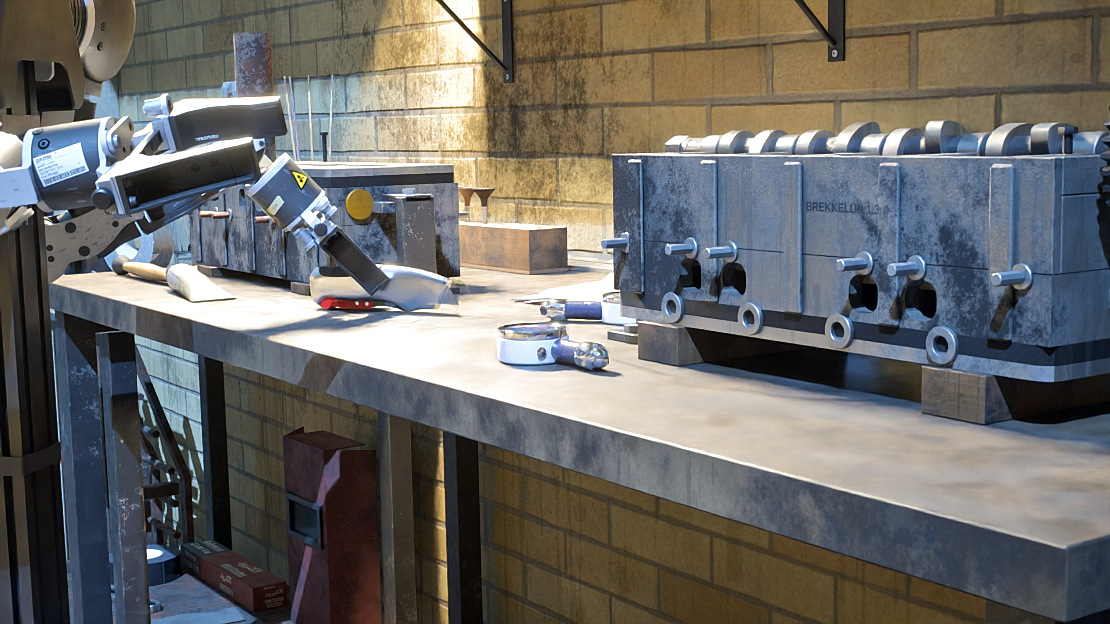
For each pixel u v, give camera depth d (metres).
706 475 0.833
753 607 1.843
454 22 2.307
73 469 1.944
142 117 3.517
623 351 1.209
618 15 1.962
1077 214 0.857
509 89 2.195
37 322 1.283
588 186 2.052
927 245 0.924
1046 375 0.862
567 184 2.094
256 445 3.117
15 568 1.285
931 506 0.707
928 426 0.891
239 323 1.436
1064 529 0.663
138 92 3.524
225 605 2.708
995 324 0.879
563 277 1.807
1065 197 0.849
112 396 2.121
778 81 1.723
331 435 2.568
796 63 1.696
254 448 3.128
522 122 2.174
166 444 3.234
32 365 1.275
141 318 1.605
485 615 2.391
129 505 2.150
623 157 1.173
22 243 1.259
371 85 2.552
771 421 0.915
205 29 3.146
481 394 1.031
